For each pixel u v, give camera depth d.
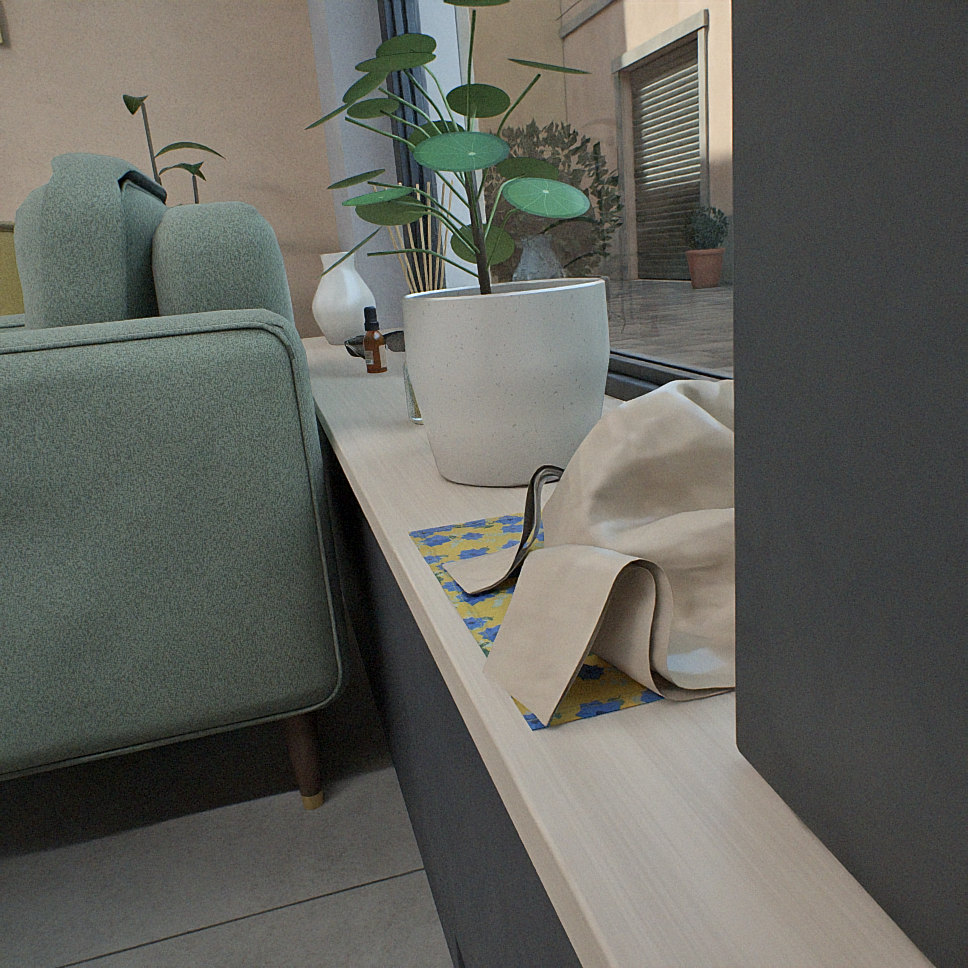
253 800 1.038
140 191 0.924
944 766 0.184
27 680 0.826
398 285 2.057
